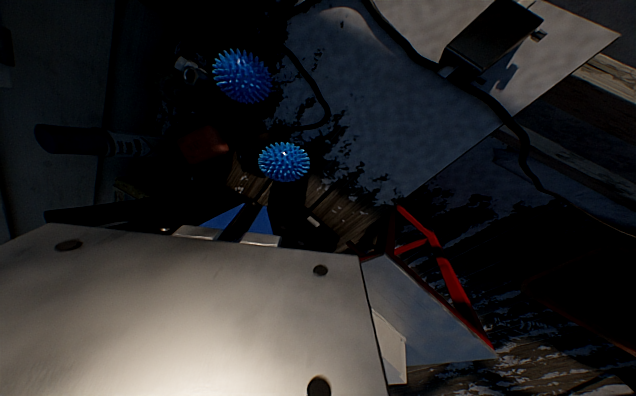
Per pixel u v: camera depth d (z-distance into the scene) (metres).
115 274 0.065
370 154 0.254
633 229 0.723
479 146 0.819
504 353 1.100
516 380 1.132
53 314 0.052
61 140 0.235
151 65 0.308
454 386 1.300
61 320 0.052
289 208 0.289
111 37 0.253
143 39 0.279
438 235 1.000
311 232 0.290
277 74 0.259
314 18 0.224
